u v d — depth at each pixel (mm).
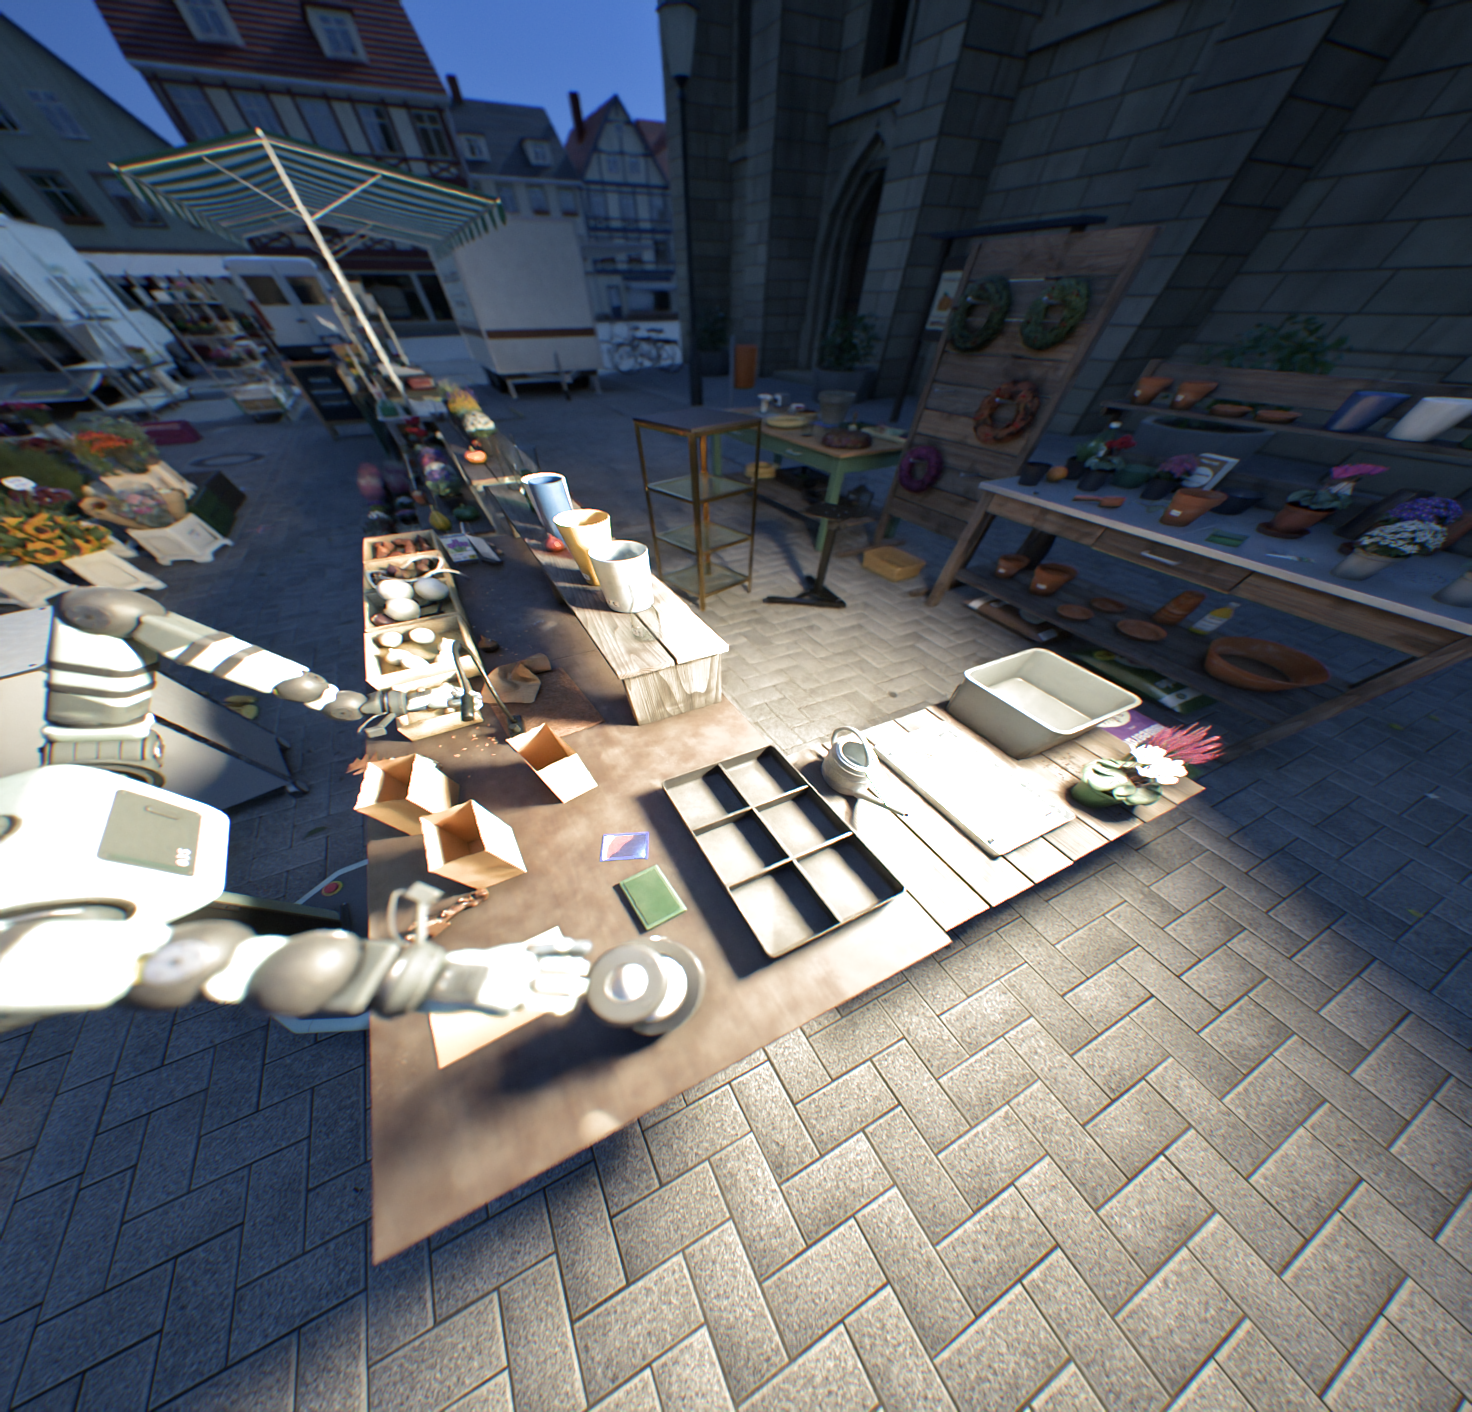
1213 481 1816
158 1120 1017
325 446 5725
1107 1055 1097
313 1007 327
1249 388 1667
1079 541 1853
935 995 1194
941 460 2524
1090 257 1660
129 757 663
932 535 3502
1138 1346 794
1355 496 1578
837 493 2891
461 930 685
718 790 874
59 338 7501
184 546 3088
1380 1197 923
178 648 627
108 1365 784
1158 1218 903
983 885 949
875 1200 925
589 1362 784
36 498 2856
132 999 287
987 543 3382
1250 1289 838
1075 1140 987
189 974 300
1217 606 2682
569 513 969
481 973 372
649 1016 453
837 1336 802
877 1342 797
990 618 2548
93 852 527
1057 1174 948
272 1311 825
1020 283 1868
